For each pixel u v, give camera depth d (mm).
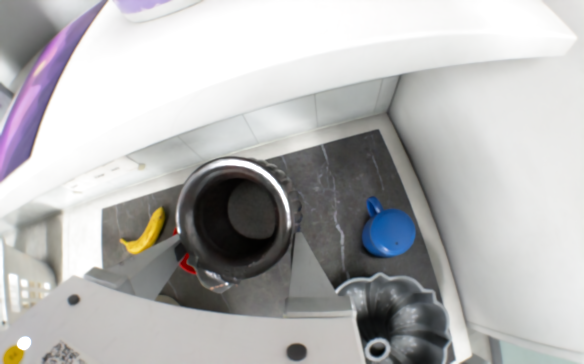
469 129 292
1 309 288
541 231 180
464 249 361
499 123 229
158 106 72
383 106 551
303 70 78
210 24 86
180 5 95
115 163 454
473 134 286
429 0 82
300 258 128
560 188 149
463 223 356
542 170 173
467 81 265
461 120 305
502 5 82
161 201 535
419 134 450
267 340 60
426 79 365
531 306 186
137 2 86
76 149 73
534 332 170
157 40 89
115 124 72
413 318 369
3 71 146
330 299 85
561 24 78
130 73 81
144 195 547
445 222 420
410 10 78
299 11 82
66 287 61
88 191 521
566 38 74
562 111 132
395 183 495
